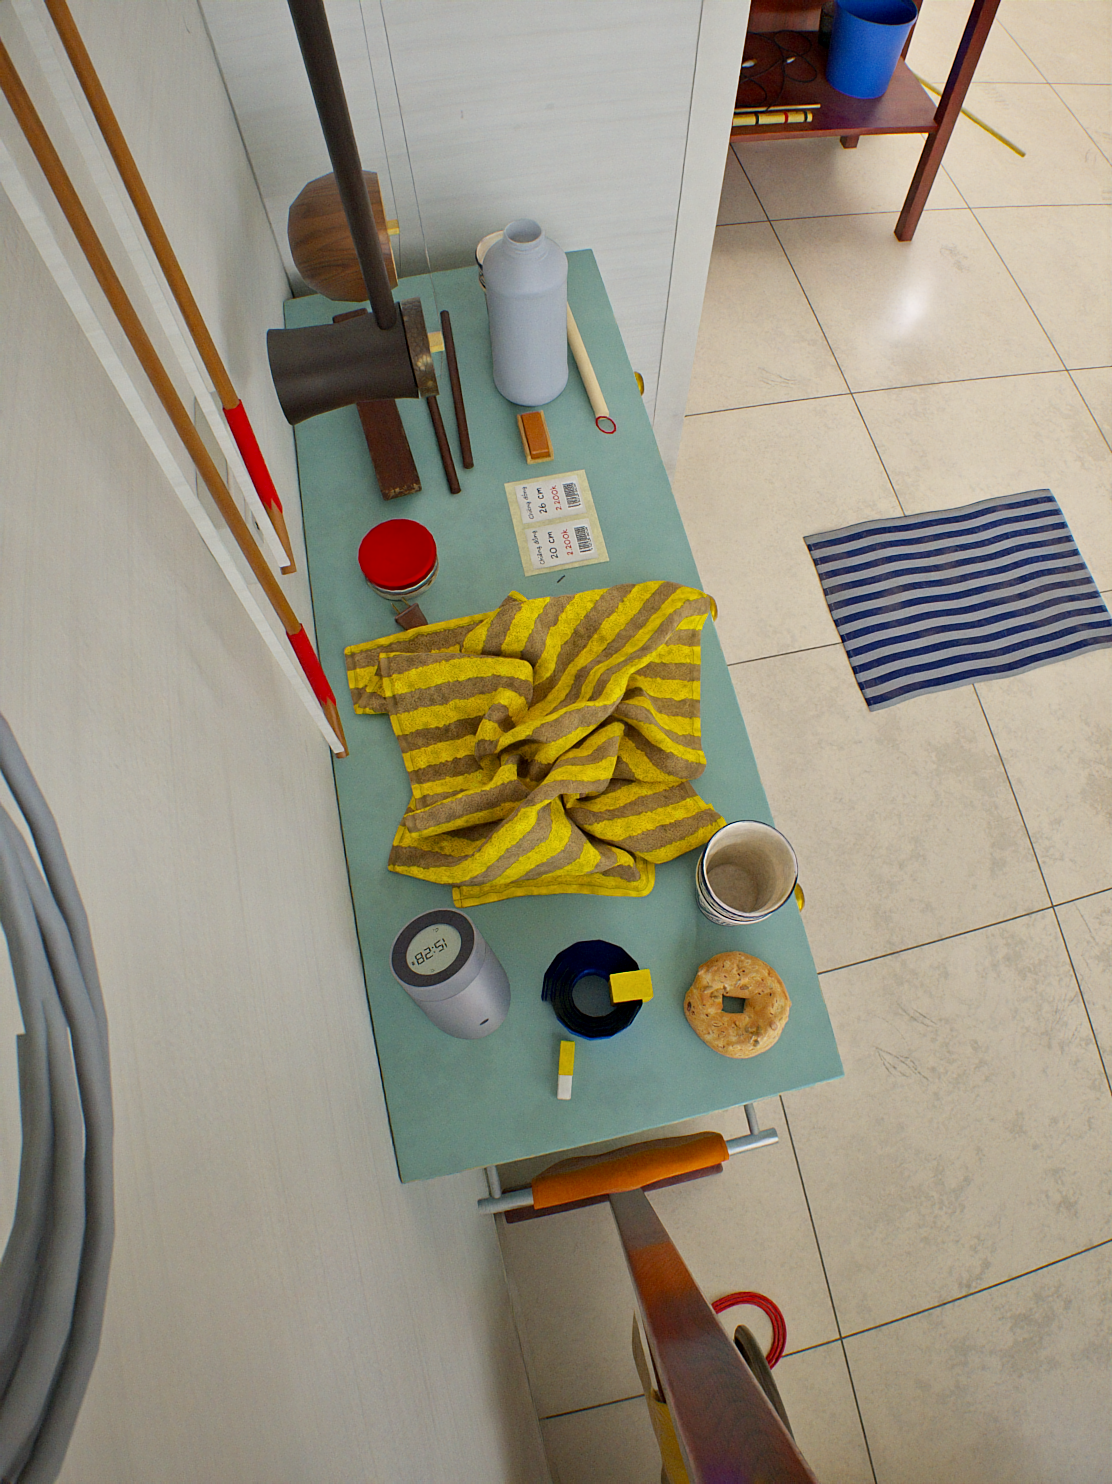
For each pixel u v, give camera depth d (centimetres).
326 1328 46.6
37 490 34.3
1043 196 232.1
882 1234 142.4
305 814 72.9
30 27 28.0
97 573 39.4
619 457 101.5
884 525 189.5
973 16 163.9
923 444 197.9
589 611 90.7
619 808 85.0
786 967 82.7
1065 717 175.7
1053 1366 134.4
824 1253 141.3
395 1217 70.5
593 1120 77.7
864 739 172.9
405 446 98.1
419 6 85.9
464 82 95.7
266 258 101.9
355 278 85.3
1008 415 202.1
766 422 198.4
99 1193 15.8
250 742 60.7
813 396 201.5
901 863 164.7
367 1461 46.4
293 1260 44.7
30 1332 14.3
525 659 89.9
